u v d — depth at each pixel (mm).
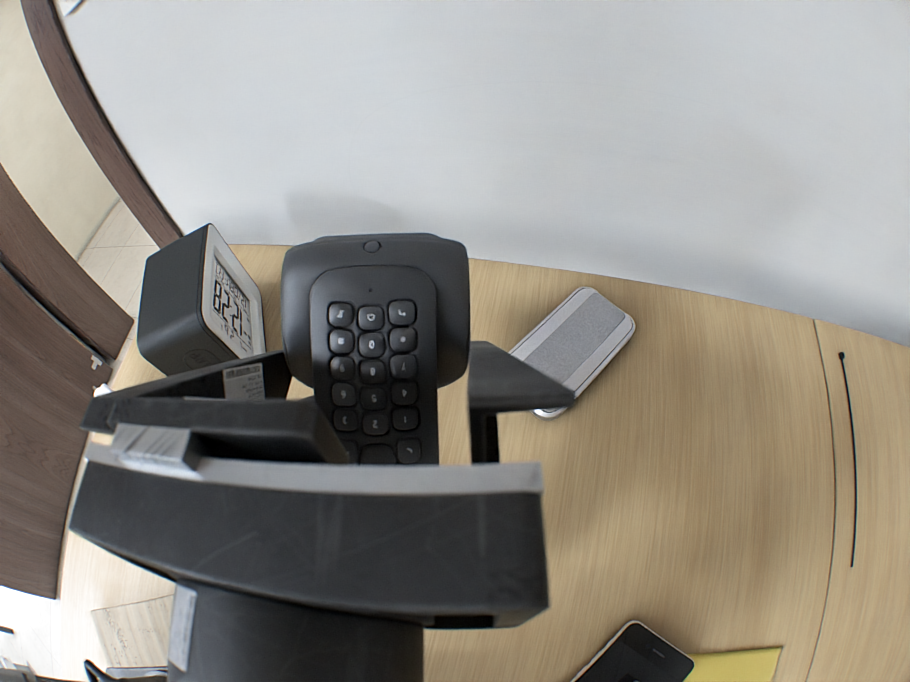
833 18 90
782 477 233
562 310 311
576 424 278
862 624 140
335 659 51
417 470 64
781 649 162
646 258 346
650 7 157
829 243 247
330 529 57
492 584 50
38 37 137
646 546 230
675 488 246
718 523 228
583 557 233
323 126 292
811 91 150
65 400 1027
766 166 220
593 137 256
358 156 317
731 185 248
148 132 303
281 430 64
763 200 246
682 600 207
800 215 240
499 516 57
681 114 216
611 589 220
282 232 427
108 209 1903
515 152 285
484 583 51
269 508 59
